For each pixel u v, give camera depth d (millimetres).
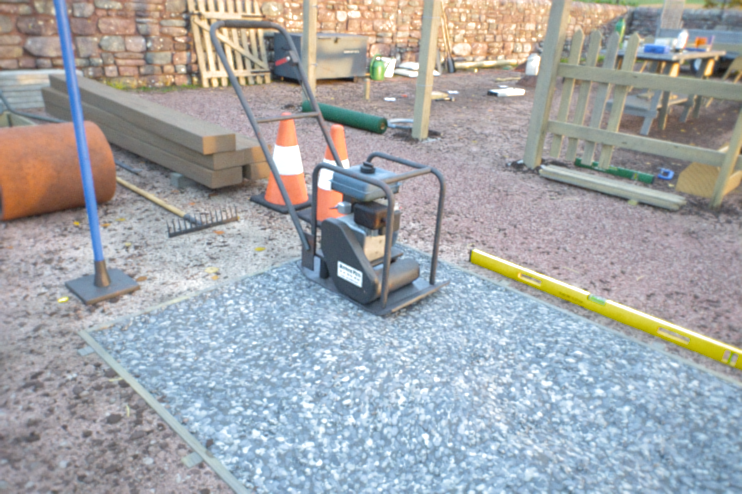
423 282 2371
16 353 1777
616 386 1803
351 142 4651
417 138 4920
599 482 1442
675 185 4026
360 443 1494
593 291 2421
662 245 2949
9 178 2520
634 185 3686
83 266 2338
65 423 1511
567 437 1599
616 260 2742
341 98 6647
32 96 5002
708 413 1709
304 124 5163
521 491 1378
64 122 3092
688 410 1721
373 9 8652
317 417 1578
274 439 1496
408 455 1468
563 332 2084
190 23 6630
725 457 1556
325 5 7968
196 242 2626
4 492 1304
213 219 2899
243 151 3209
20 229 2635
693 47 6242
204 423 1549
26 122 4159
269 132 4782
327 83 7682
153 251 2510
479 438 1530
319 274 2361
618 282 2518
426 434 1534
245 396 1667
